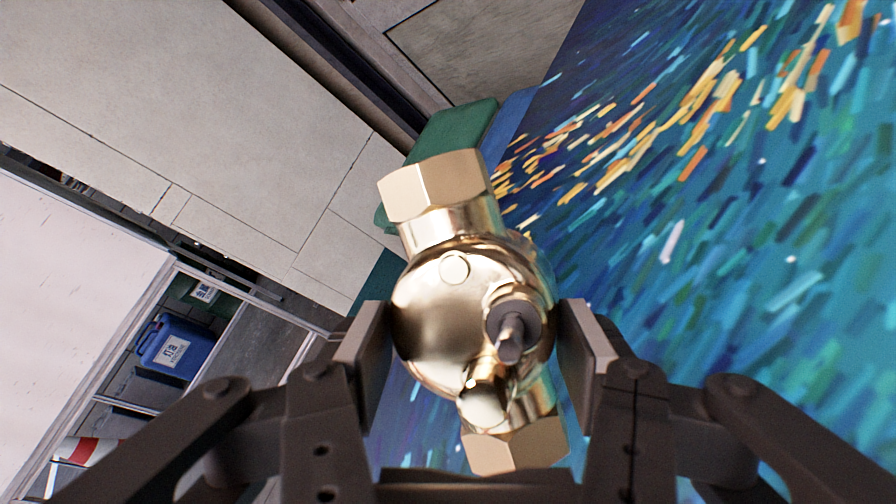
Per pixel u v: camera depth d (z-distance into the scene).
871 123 0.353
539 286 0.125
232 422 0.086
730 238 0.382
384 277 1.819
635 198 0.474
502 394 0.116
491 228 0.135
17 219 1.349
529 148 0.652
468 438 0.141
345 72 1.359
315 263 1.636
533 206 0.580
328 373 0.096
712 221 0.401
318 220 1.632
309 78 1.555
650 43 0.588
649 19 0.616
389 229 1.210
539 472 0.071
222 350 3.289
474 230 0.131
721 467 0.087
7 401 1.382
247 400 0.090
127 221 1.940
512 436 0.132
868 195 0.329
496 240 0.131
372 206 1.754
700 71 0.504
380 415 0.573
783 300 0.331
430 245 0.131
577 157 0.570
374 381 0.117
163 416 0.083
